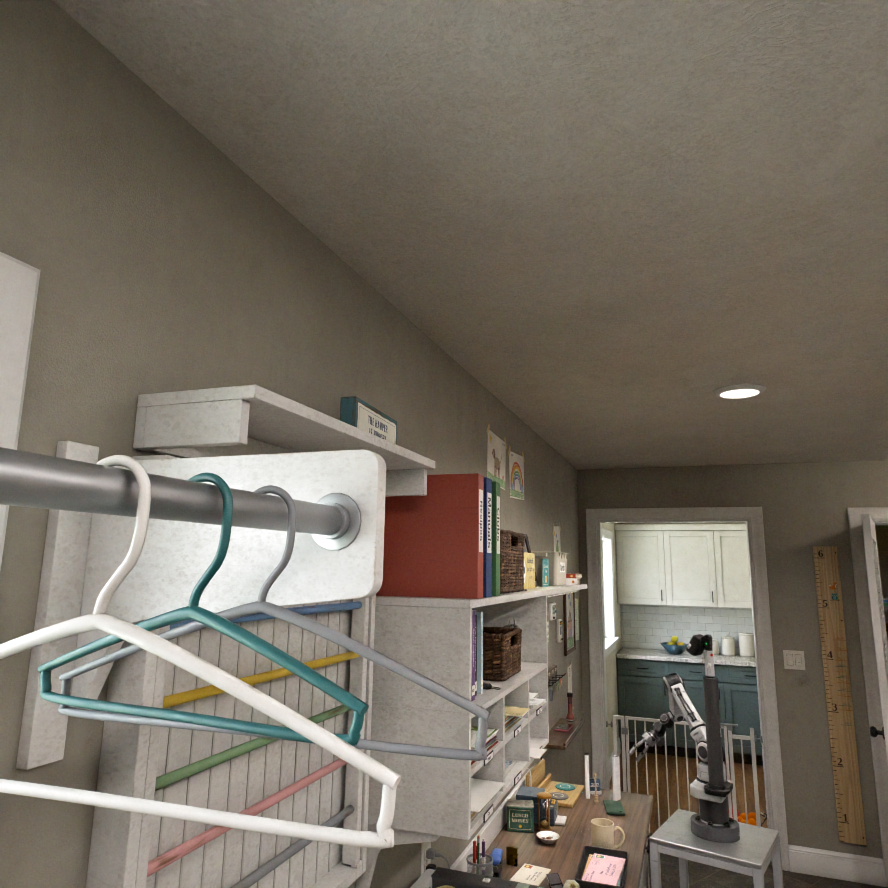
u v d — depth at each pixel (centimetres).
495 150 116.0
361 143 114.7
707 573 677.7
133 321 96.8
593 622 463.8
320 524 68.4
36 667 78.9
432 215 137.6
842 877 392.6
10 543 77.9
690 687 640.7
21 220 81.2
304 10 87.6
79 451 85.0
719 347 216.2
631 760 623.9
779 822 407.6
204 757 104.7
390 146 115.3
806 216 136.2
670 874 393.4
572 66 96.5
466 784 143.7
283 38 92.3
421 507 164.8
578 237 145.8
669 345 214.9
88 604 84.0
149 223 100.7
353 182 126.3
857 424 324.8
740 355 223.9
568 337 208.9
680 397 279.3
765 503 441.7
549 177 123.7
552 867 224.1
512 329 202.6
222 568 78.2
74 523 83.9
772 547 435.7
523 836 249.1
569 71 97.5
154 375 100.1
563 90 101.3
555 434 360.6
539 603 229.4
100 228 92.1
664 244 148.4
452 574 159.3
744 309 184.6
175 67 98.1
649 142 113.3
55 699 56.1
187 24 90.3
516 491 309.1
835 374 243.8
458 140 113.4
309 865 131.1
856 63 95.5
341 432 112.4
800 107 104.5
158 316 101.5
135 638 42.7
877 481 422.4
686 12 87.1
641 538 705.1
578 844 243.0
